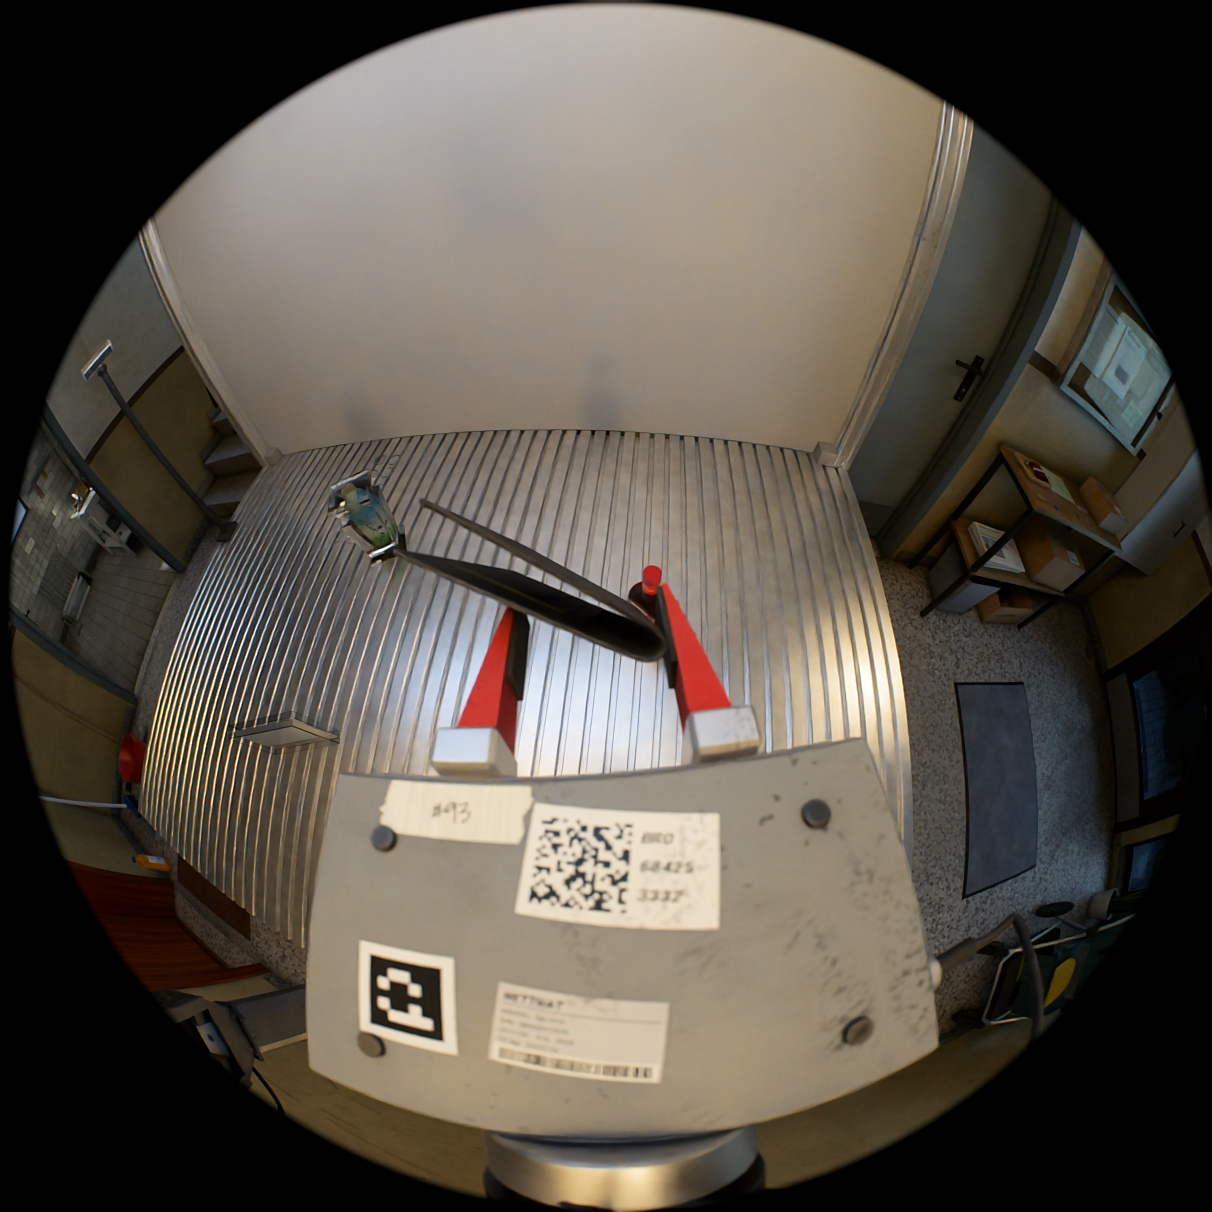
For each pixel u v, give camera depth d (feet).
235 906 2.960
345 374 2.159
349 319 1.775
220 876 1.201
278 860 1.332
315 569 2.161
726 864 0.210
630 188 1.197
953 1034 1.768
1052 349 1.806
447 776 0.302
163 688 1.735
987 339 2.404
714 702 0.328
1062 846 2.948
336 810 0.237
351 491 1.749
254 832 1.381
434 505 0.335
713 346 1.981
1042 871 2.871
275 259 1.217
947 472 3.844
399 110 0.617
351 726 1.706
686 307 1.783
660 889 0.202
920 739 4.266
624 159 1.051
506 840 0.228
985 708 4.335
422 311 1.813
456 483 2.440
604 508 2.299
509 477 2.444
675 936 0.181
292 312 1.614
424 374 2.234
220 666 1.853
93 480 2.715
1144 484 1.910
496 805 0.246
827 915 0.175
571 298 1.788
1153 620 2.689
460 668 1.856
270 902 1.203
